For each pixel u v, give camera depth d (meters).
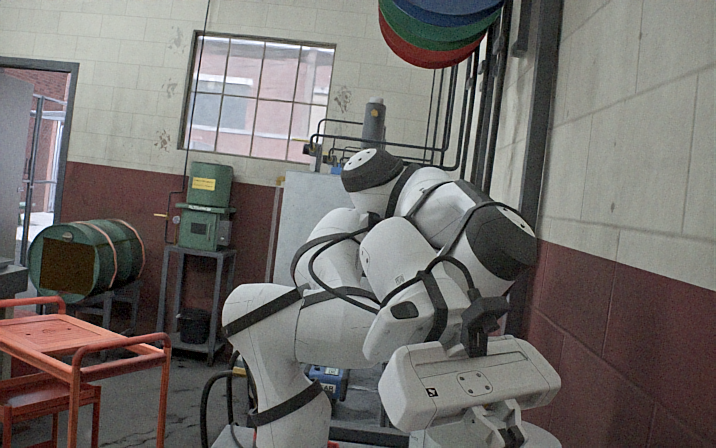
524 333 1.426
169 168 5.020
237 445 1.251
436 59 2.113
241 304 0.906
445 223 0.943
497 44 1.569
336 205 2.450
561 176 1.289
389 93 4.966
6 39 5.053
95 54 5.031
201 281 5.021
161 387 2.388
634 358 0.801
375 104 2.667
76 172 5.044
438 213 0.938
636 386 0.780
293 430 0.883
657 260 0.775
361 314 0.890
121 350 4.630
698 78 0.714
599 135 1.071
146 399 3.720
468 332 0.622
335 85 4.977
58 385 2.649
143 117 5.023
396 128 4.967
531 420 1.253
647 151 0.851
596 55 1.133
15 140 6.173
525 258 0.734
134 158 5.028
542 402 0.649
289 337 0.884
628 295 0.855
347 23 4.970
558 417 1.082
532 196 1.416
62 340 2.333
